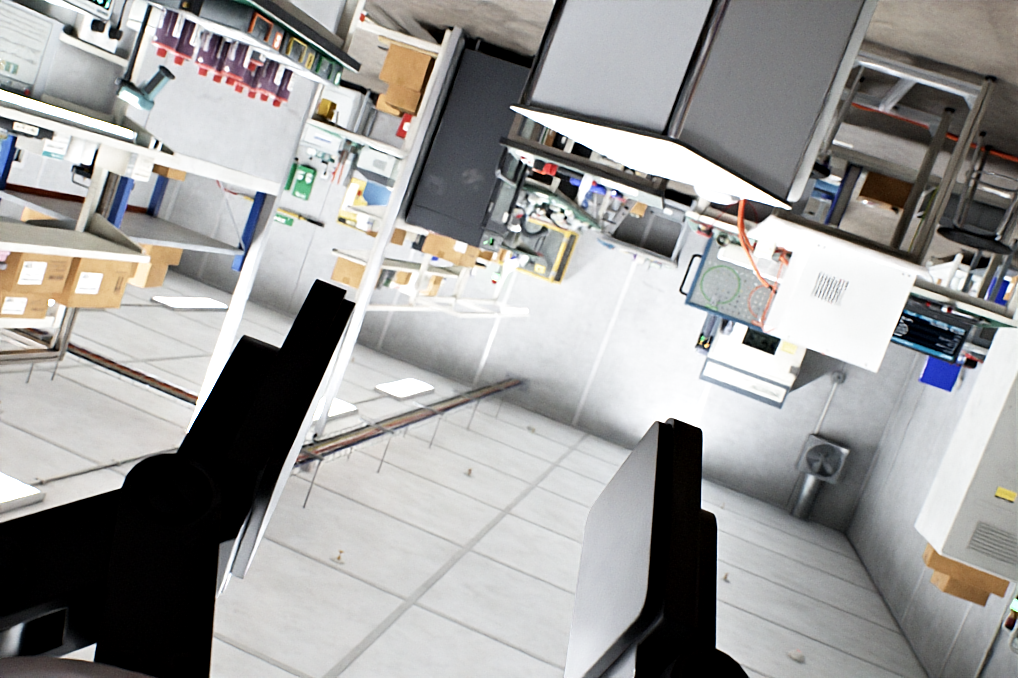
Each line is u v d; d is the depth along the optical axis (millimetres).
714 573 151
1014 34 3104
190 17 2571
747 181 1904
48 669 98
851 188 4934
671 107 1761
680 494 149
